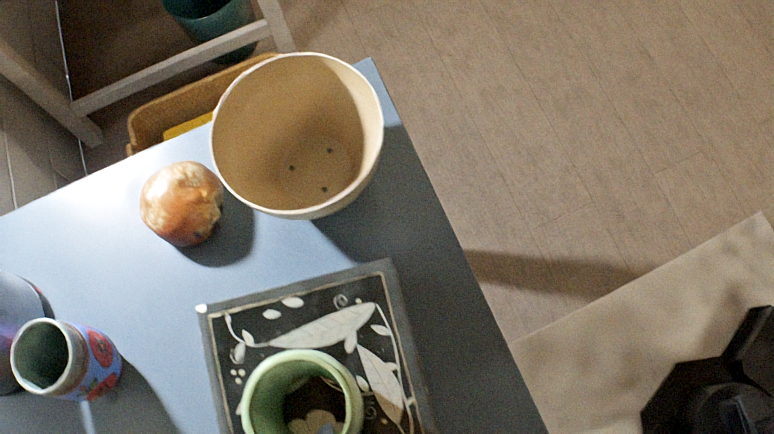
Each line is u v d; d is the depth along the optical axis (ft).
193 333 2.248
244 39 5.085
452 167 5.274
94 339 1.978
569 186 5.213
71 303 2.280
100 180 2.453
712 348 2.757
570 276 4.961
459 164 5.283
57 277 2.315
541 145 5.337
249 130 2.318
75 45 5.739
